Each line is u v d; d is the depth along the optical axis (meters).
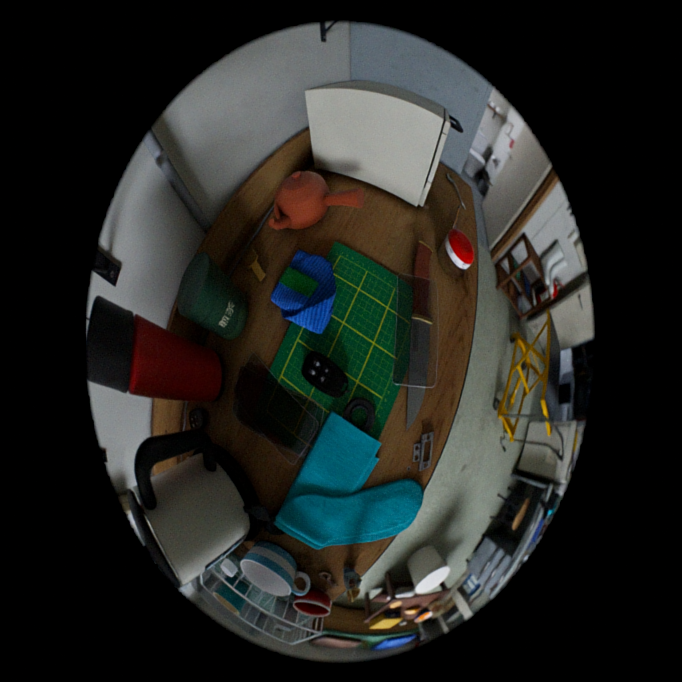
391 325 0.257
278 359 0.253
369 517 0.201
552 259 0.377
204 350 0.208
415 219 0.297
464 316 0.259
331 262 0.278
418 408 0.231
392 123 0.156
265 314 0.269
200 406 0.243
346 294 0.267
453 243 0.221
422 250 0.267
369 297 0.265
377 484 0.218
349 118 0.176
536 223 0.427
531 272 0.793
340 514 0.199
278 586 0.129
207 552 0.066
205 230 0.205
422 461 0.215
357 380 0.245
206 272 0.153
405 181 0.252
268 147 0.242
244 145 0.184
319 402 0.241
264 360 0.256
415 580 0.512
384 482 0.218
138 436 0.112
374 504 0.205
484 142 0.903
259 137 0.201
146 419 0.146
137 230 0.063
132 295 0.091
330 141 0.239
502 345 1.074
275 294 0.262
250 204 0.262
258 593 0.138
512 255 0.925
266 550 0.165
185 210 0.150
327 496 0.207
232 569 0.109
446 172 0.346
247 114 0.132
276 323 0.265
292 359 0.252
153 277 0.133
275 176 0.279
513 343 1.069
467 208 0.314
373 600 0.566
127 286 0.075
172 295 0.194
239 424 0.238
